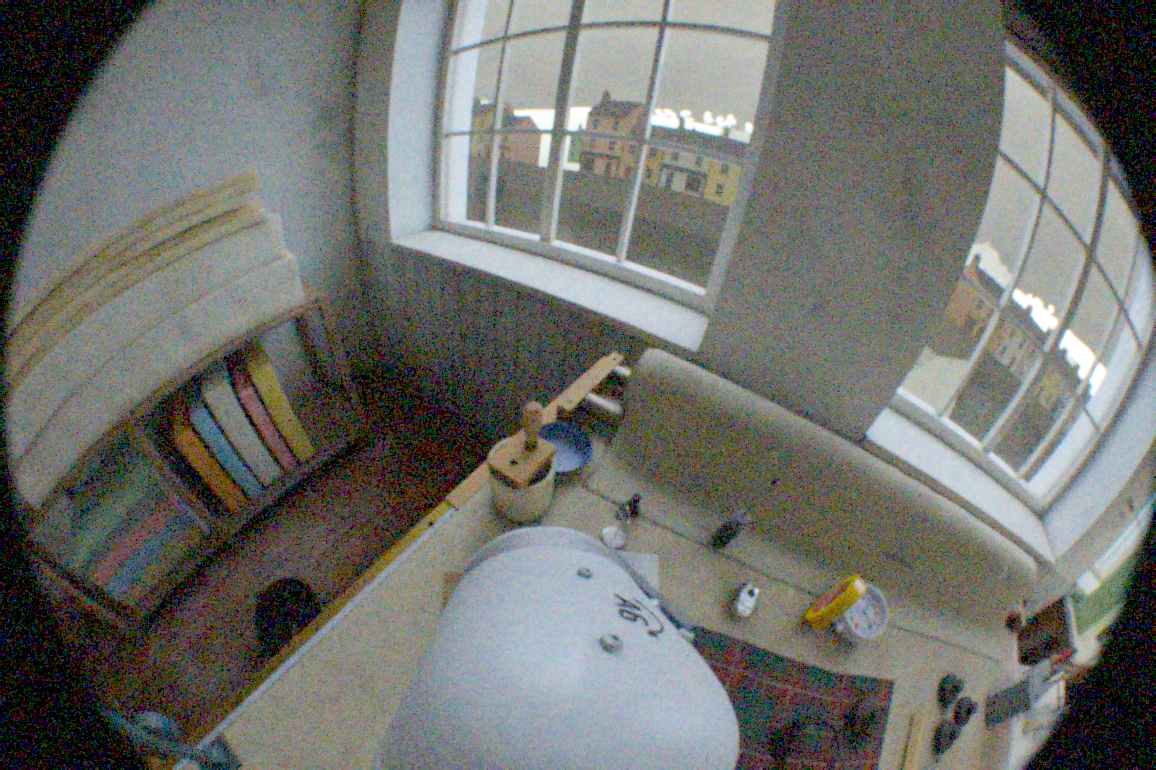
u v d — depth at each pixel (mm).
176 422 623
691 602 409
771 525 515
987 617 238
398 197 1255
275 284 821
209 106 378
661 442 598
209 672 353
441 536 441
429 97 1052
